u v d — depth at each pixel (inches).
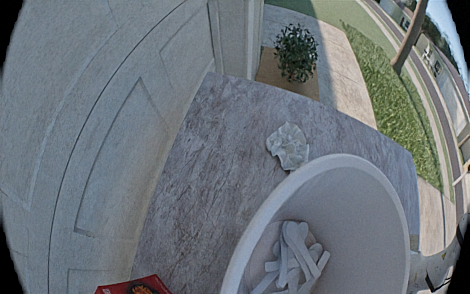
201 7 25.81
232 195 15.27
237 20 30.35
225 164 16.69
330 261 10.12
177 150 17.64
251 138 17.89
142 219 22.68
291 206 9.36
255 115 19.24
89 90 9.78
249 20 30.89
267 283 10.22
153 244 13.16
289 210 10.52
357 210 6.91
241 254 4.21
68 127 7.88
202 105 20.32
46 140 5.22
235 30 32.59
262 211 4.74
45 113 4.82
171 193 15.50
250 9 29.33
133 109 17.31
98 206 12.85
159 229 13.86
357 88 69.08
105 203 14.10
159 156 25.83
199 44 29.99
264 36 88.63
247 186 15.59
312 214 10.92
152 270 11.96
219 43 35.81
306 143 17.32
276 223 13.81
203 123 19.07
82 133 9.84
